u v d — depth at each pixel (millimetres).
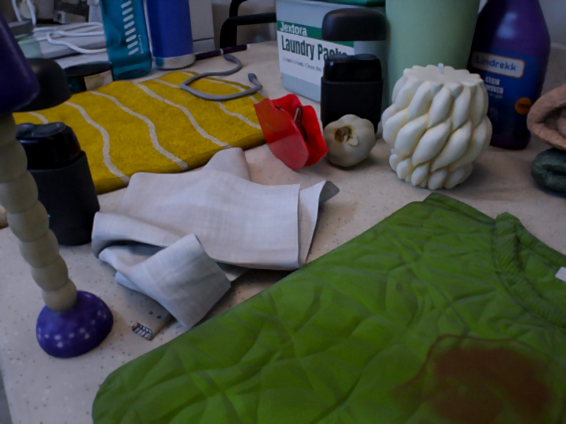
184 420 155
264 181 356
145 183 319
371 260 241
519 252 256
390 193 335
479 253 251
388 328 201
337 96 392
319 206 321
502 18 357
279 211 285
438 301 216
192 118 477
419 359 186
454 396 153
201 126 449
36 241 180
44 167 247
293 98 377
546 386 152
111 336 215
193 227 274
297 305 210
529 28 345
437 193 313
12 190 163
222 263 253
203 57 771
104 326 213
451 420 160
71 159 252
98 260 270
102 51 810
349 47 440
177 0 650
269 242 268
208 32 869
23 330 217
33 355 202
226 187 308
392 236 260
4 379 190
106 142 420
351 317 206
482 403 149
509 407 163
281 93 569
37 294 242
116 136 433
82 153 265
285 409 164
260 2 922
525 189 336
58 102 231
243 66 711
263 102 380
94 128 457
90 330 205
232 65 720
